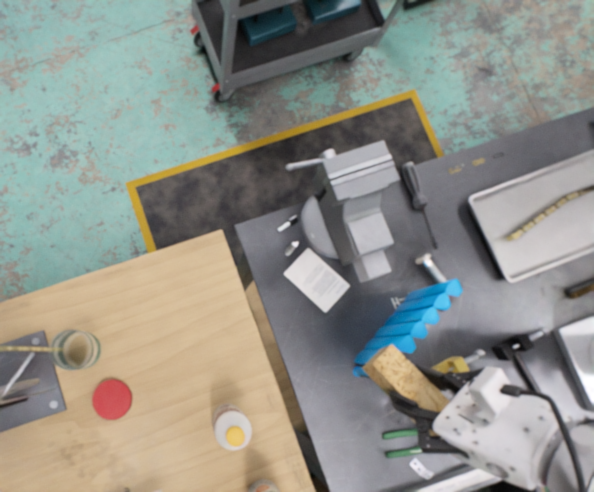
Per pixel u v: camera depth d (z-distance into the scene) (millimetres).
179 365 827
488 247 845
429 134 1830
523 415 410
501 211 858
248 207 1792
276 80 1878
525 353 824
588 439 343
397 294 842
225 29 1393
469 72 1875
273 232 860
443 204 865
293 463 801
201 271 851
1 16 1930
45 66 1895
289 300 842
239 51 1678
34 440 811
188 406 816
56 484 800
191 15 1923
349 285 843
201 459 803
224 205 1794
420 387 525
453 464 798
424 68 1880
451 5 1919
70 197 1814
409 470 798
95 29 1917
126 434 811
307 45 1679
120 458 805
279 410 814
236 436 644
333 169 705
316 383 820
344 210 737
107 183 1821
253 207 1791
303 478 797
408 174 851
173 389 821
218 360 827
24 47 1908
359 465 800
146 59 1896
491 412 399
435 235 857
